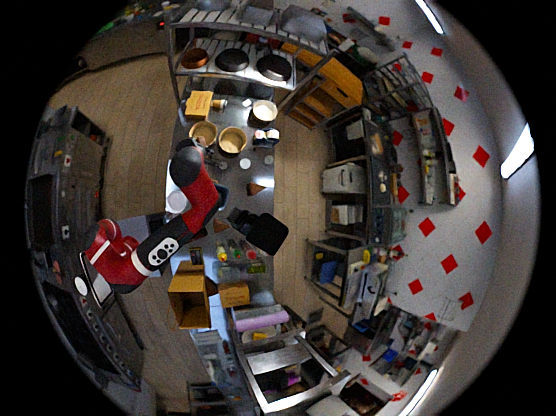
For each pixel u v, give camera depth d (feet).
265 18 1.175
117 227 1.574
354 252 4.986
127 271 0.906
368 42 4.737
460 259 3.187
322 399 1.004
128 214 4.118
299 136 7.120
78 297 1.145
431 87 3.416
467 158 2.878
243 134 3.055
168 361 4.207
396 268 6.116
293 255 7.180
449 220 3.867
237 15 1.115
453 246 3.590
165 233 1.144
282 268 6.971
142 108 3.939
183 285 2.254
